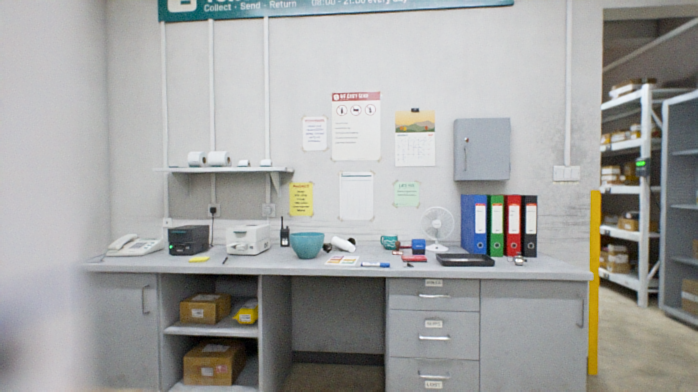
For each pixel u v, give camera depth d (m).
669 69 3.221
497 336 1.383
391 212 1.953
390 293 1.416
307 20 1.964
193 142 2.044
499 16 1.871
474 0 1.863
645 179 2.897
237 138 2.020
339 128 1.964
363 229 1.970
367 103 1.946
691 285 2.584
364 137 1.953
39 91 0.097
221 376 1.614
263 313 1.506
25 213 0.093
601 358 2.061
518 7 1.861
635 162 3.396
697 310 2.538
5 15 0.088
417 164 1.929
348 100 1.955
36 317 0.096
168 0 2.014
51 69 0.100
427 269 1.384
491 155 1.811
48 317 0.099
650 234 2.975
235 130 2.020
